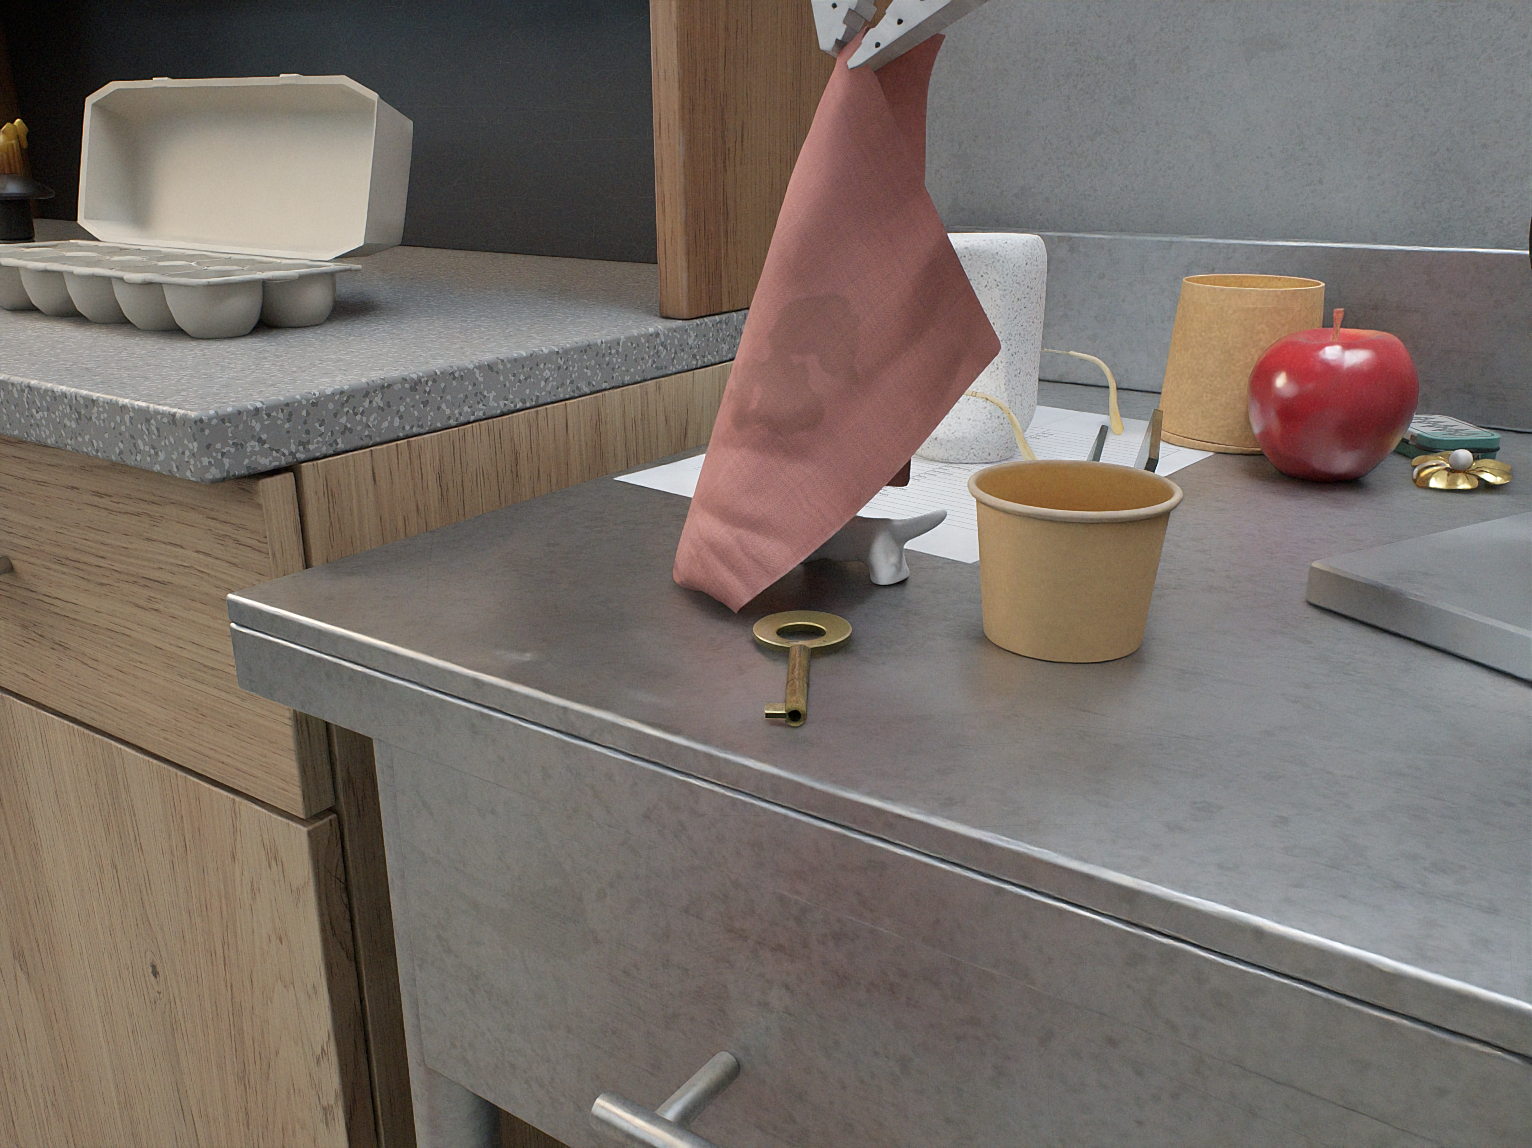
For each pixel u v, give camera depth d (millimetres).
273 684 496
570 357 689
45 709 732
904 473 535
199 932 695
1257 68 794
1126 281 852
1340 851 320
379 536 607
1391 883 306
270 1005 672
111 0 1391
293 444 559
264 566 566
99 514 634
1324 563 476
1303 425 624
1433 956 280
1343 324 785
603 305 830
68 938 794
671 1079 437
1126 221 863
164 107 900
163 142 912
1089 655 430
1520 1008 265
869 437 464
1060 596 422
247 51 1290
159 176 916
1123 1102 335
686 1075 432
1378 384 613
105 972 777
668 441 771
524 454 674
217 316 694
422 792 474
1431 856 318
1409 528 573
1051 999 339
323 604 486
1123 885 309
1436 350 761
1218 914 297
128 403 546
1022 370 667
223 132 874
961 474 663
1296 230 806
